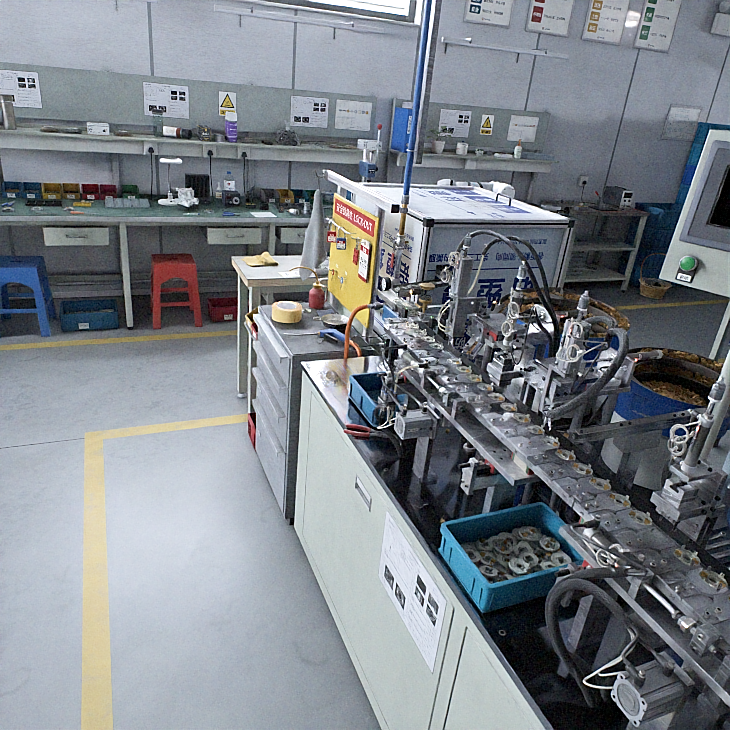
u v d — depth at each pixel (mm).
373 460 1586
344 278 2465
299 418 2256
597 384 1068
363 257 2229
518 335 1532
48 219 3598
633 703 823
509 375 1373
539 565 1253
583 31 5238
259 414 2579
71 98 3981
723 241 1030
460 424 1375
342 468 1794
